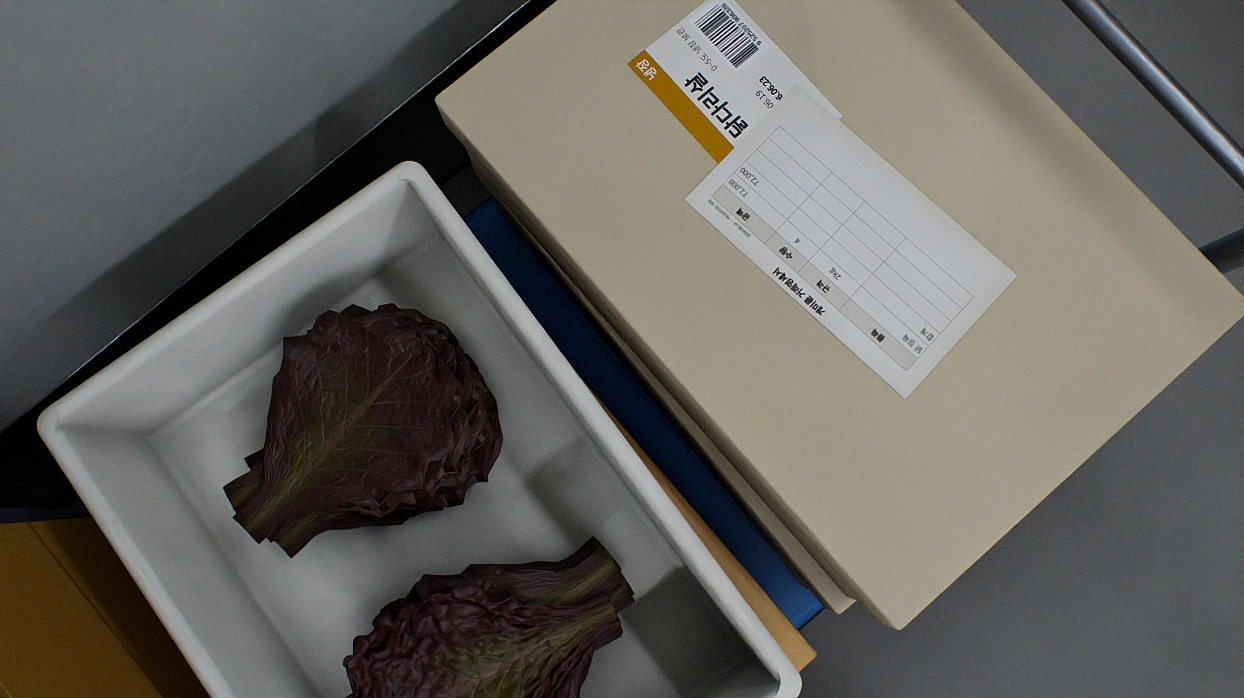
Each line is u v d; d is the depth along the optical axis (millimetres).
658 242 626
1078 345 616
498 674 569
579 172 633
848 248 625
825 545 598
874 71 644
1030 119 639
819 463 605
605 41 647
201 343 612
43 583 656
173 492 667
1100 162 634
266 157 771
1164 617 1007
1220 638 1004
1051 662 1000
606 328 749
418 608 551
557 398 695
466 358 667
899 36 648
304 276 625
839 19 649
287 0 638
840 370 614
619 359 873
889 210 629
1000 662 1000
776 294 621
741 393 611
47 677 590
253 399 696
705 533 695
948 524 599
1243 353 1049
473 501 685
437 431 593
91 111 590
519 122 638
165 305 841
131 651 683
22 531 681
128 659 673
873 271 623
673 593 676
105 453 611
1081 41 1103
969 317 618
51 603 648
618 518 683
